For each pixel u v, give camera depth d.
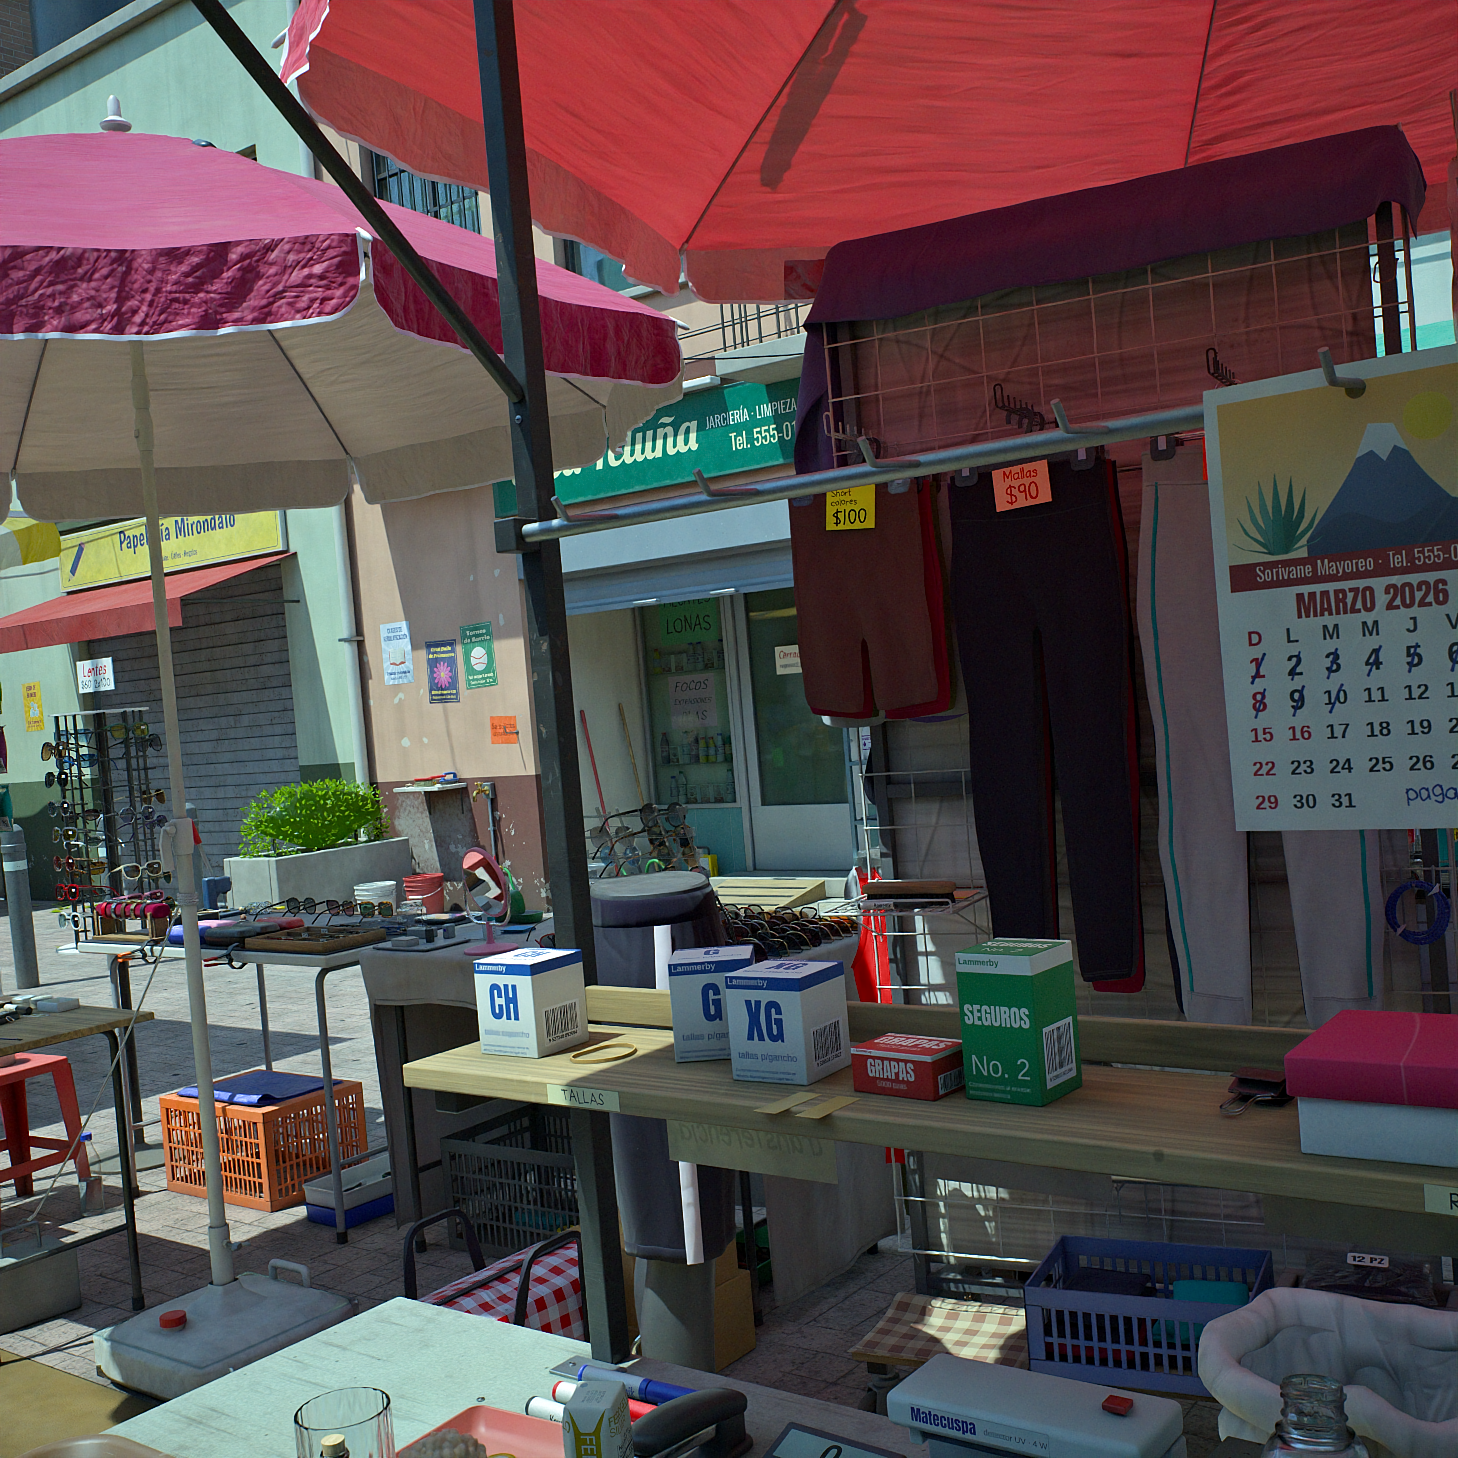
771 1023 1.104
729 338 9.094
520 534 1.344
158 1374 3.191
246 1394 1.388
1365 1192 0.819
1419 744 0.908
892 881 2.975
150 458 3.340
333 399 4.235
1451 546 0.891
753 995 1.111
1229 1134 0.904
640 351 3.085
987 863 2.737
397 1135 4.052
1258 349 2.679
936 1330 2.825
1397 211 3.290
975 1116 0.983
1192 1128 0.921
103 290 2.364
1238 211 2.623
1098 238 2.728
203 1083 3.365
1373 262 6.970
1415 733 0.909
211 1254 3.374
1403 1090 0.822
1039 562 2.665
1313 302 2.636
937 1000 3.007
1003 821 2.718
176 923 4.748
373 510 11.032
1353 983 2.496
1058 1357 2.601
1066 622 2.654
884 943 3.112
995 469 2.694
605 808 10.787
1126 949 2.642
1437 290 6.822
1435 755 0.904
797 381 8.762
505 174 1.357
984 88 2.992
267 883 10.087
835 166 3.046
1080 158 3.208
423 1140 4.107
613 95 2.564
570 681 1.383
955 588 2.735
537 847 10.306
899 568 2.743
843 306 2.940
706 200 3.028
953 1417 1.037
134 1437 1.321
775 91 2.887
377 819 11.238
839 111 2.953
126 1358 3.260
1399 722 0.914
